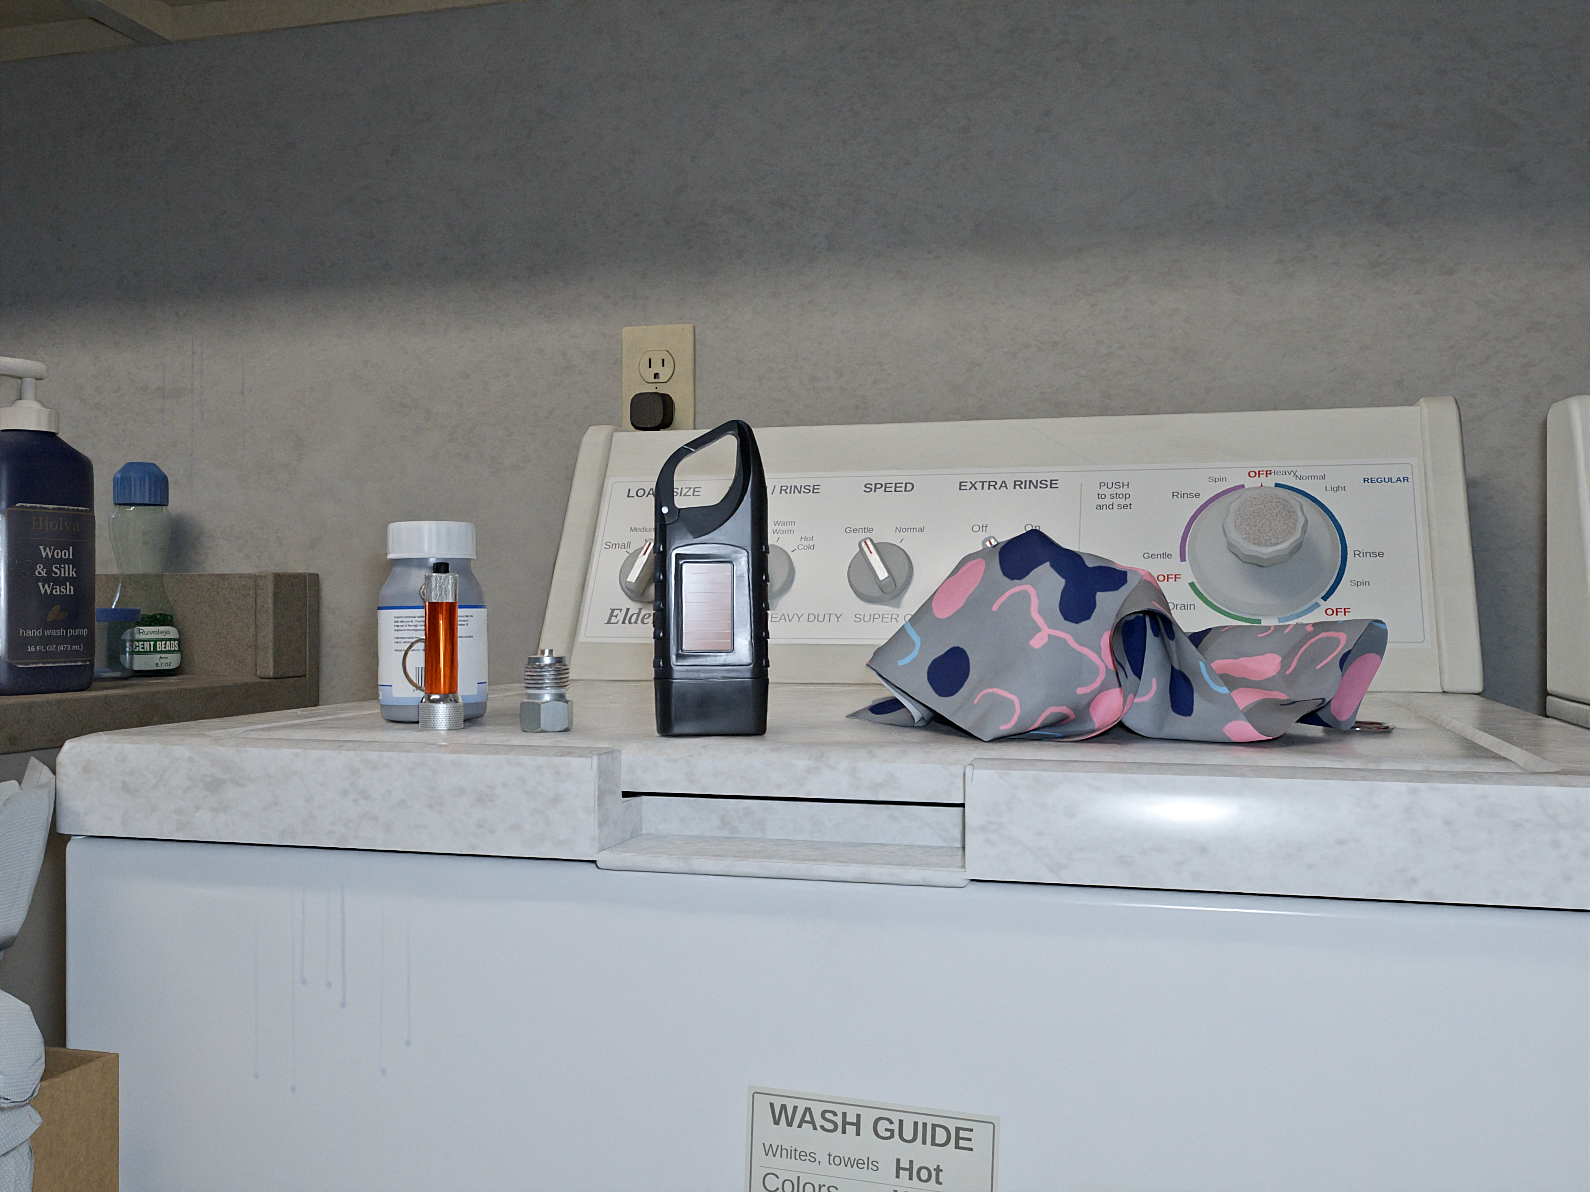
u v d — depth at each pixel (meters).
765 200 1.290
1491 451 1.135
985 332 1.239
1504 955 0.502
